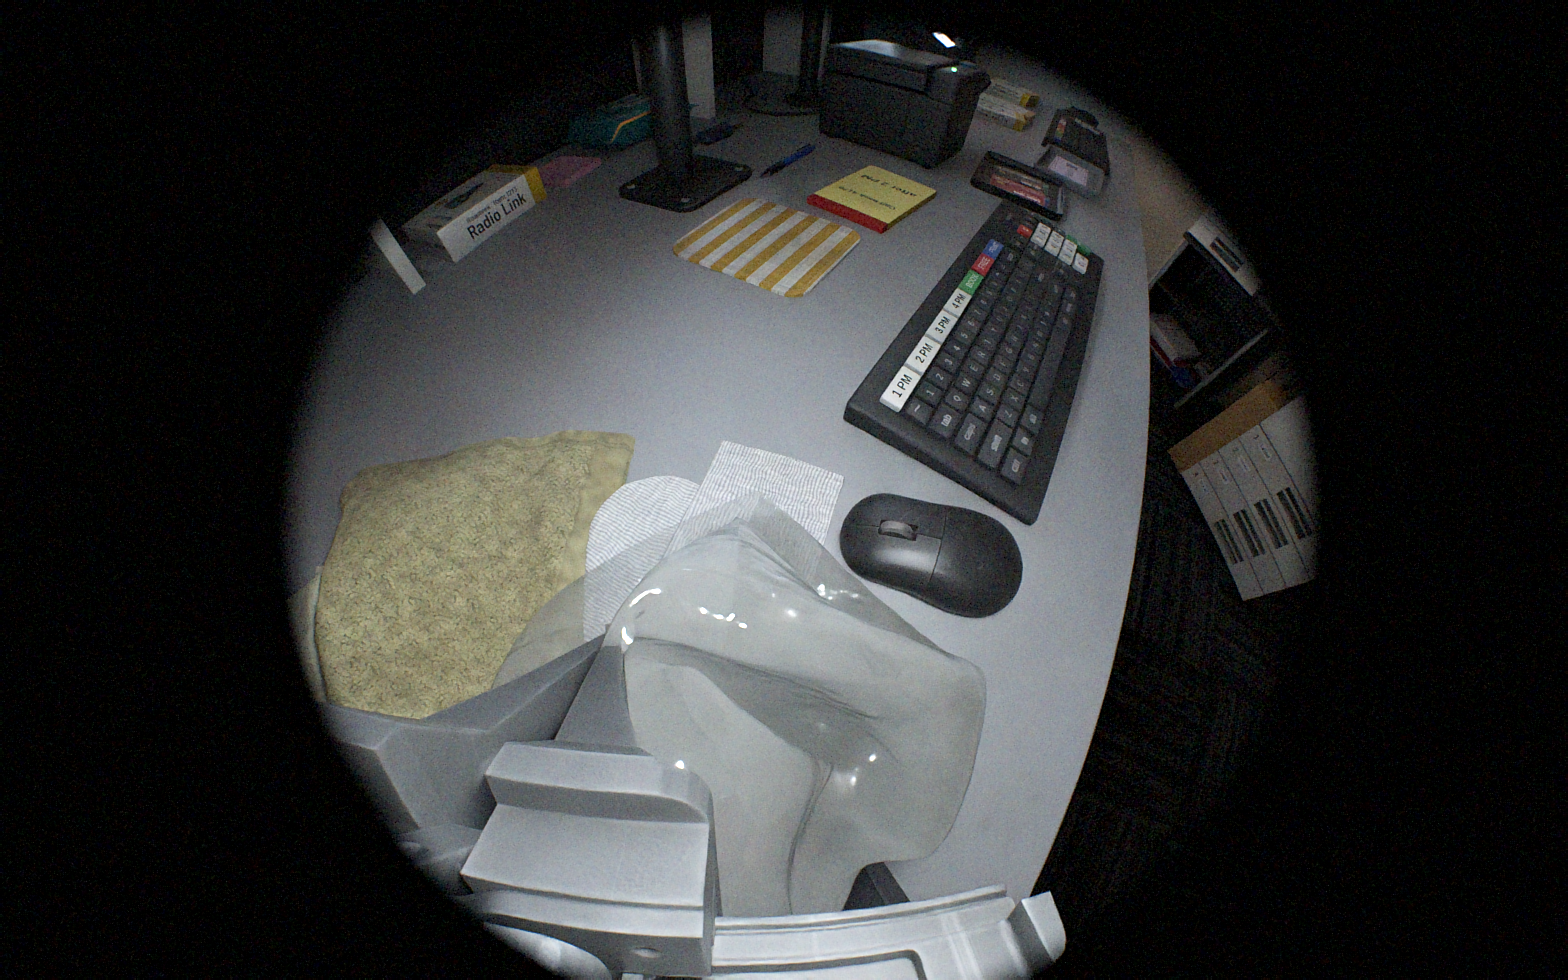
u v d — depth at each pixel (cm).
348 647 14.2
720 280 33.7
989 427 26.6
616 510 23.5
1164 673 114.3
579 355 29.3
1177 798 97.1
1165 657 116.6
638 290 32.6
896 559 21.3
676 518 24.1
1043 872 89.3
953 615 23.2
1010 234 38.0
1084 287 36.8
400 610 16.5
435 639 17.5
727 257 34.6
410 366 28.3
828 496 25.4
